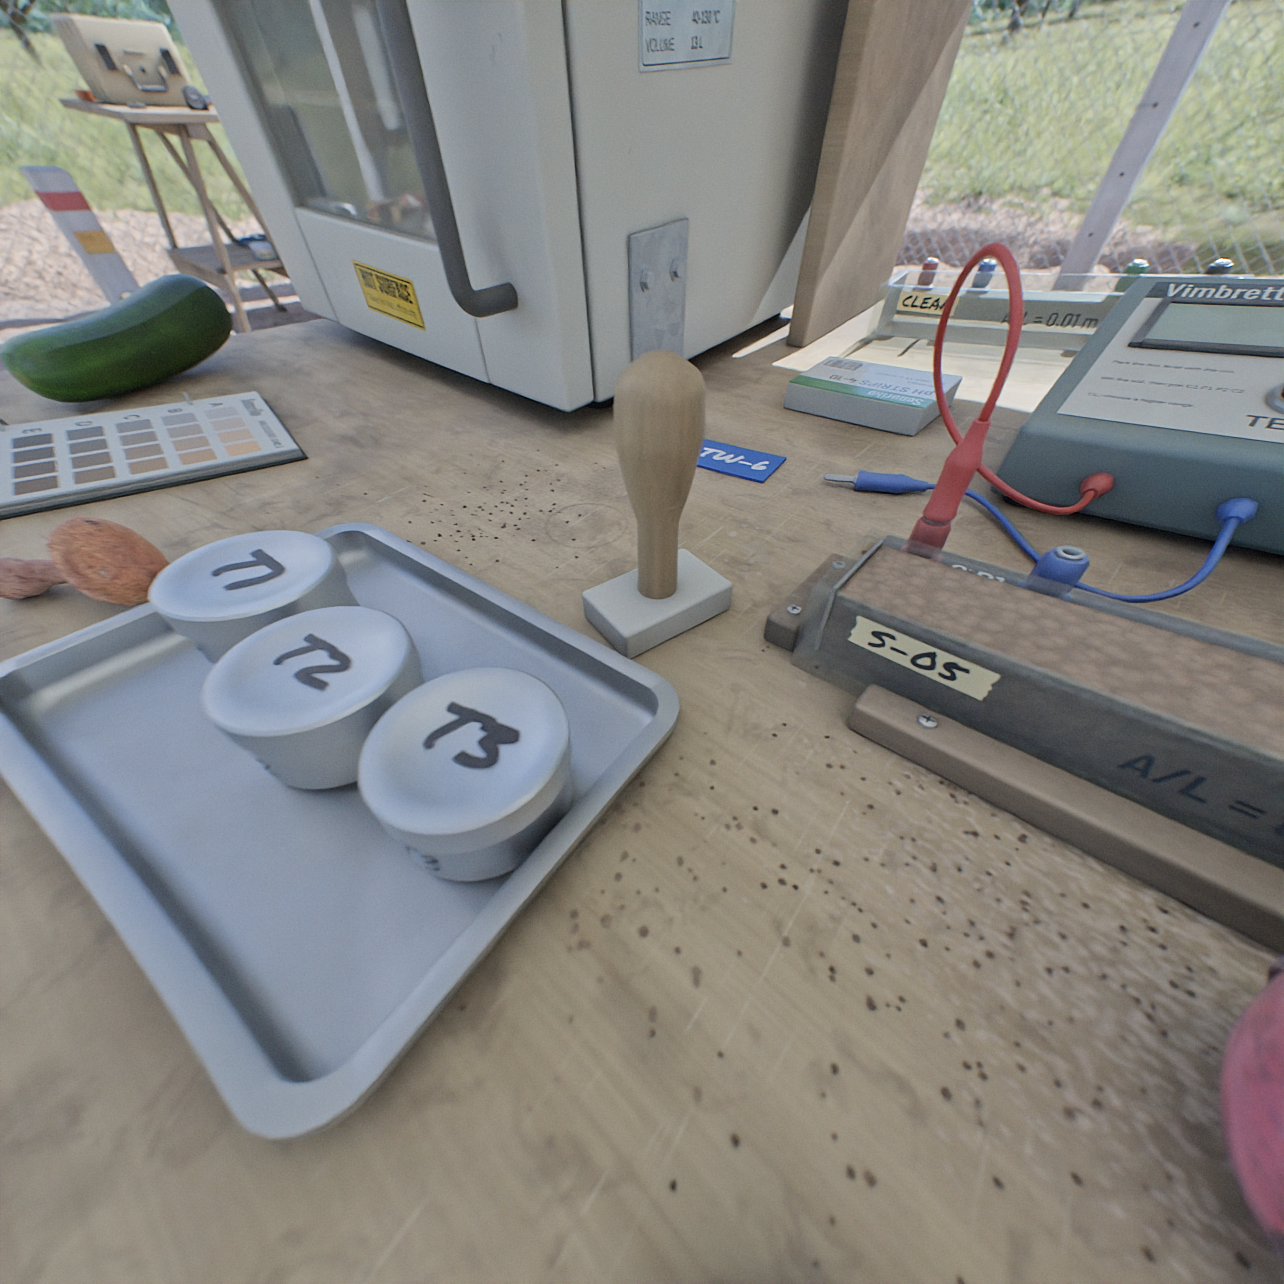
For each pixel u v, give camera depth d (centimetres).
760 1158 12.6
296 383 46.6
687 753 19.7
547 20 27.9
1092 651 17.7
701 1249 11.8
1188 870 15.5
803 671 22.5
